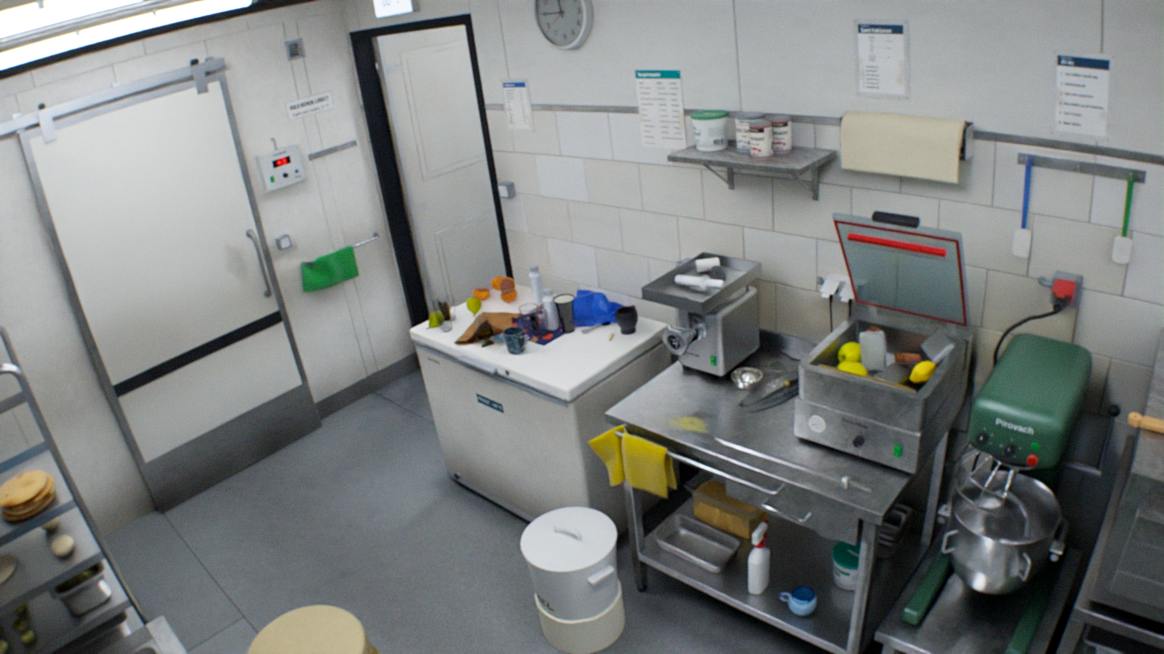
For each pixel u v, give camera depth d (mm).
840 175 2370
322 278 4191
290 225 4037
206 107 3452
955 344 2130
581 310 3227
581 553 2498
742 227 2731
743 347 2669
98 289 3238
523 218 3575
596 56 2877
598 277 3375
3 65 2216
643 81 2767
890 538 2471
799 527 2786
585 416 2802
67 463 3324
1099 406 2007
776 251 2665
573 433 2795
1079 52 1690
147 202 3338
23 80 2824
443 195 4620
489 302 3520
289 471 3955
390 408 4465
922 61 2025
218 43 3494
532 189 3449
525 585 3001
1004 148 1954
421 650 2725
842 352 2260
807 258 2585
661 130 2803
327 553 3302
